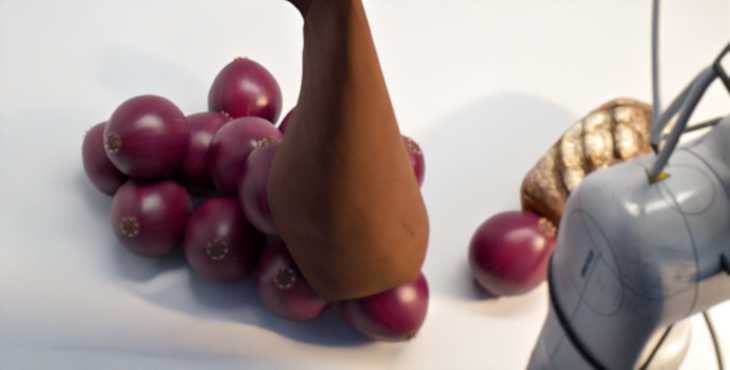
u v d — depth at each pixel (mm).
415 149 828
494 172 890
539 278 748
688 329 524
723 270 436
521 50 1010
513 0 1071
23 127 970
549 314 543
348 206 670
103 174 850
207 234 773
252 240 780
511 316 773
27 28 1084
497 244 751
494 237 755
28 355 772
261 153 744
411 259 715
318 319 786
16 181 917
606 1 1060
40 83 1017
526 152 905
